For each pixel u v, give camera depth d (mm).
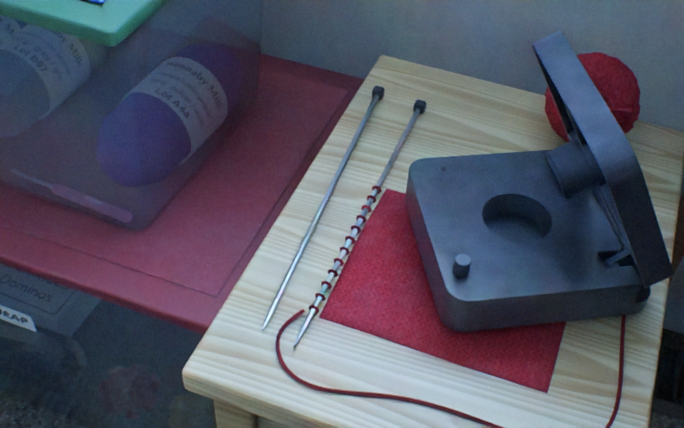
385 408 571
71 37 926
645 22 907
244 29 1104
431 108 809
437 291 615
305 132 947
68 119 945
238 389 576
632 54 937
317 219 688
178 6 1117
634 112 736
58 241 812
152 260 801
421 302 637
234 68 914
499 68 1010
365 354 602
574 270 610
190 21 1127
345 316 624
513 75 1009
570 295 599
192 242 820
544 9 940
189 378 584
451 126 791
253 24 1094
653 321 635
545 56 598
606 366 603
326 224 692
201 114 865
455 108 811
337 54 1079
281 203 867
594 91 558
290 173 897
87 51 947
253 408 580
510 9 955
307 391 577
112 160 823
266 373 586
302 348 603
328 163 745
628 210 546
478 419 564
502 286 595
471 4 968
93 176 880
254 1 1070
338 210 704
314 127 954
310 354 599
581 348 614
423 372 593
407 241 682
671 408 1088
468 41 1001
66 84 923
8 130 884
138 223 835
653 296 653
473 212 647
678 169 763
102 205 832
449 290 590
